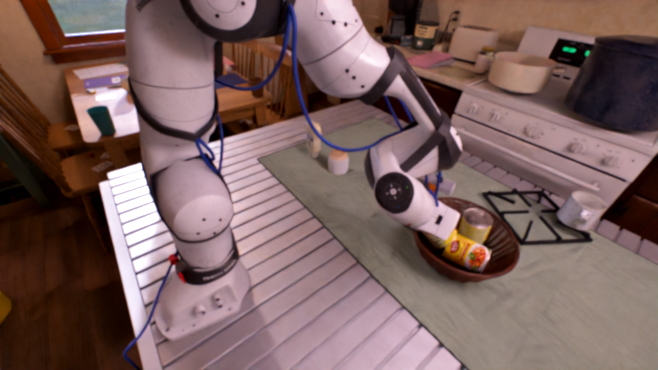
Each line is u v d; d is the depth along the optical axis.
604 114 1.052
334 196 1.007
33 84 1.855
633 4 1.348
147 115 0.385
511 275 0.777
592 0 1.446
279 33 0.356
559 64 1.533
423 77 1.681
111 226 0.863
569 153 1.195
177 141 0.424
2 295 1.320
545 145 1.251
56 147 1.675
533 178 1.327
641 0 1.326
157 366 0.578
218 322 0.648
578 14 1.504
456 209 0.978
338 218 0.922
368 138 1.345
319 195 1.008
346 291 0.721
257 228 0.876
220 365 0.581
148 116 0.385
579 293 0.742
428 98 0.460
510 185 1.100
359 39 0.398
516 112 1.311
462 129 1.479
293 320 0.659
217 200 0.442
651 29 1.334
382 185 0.488
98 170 1.512
